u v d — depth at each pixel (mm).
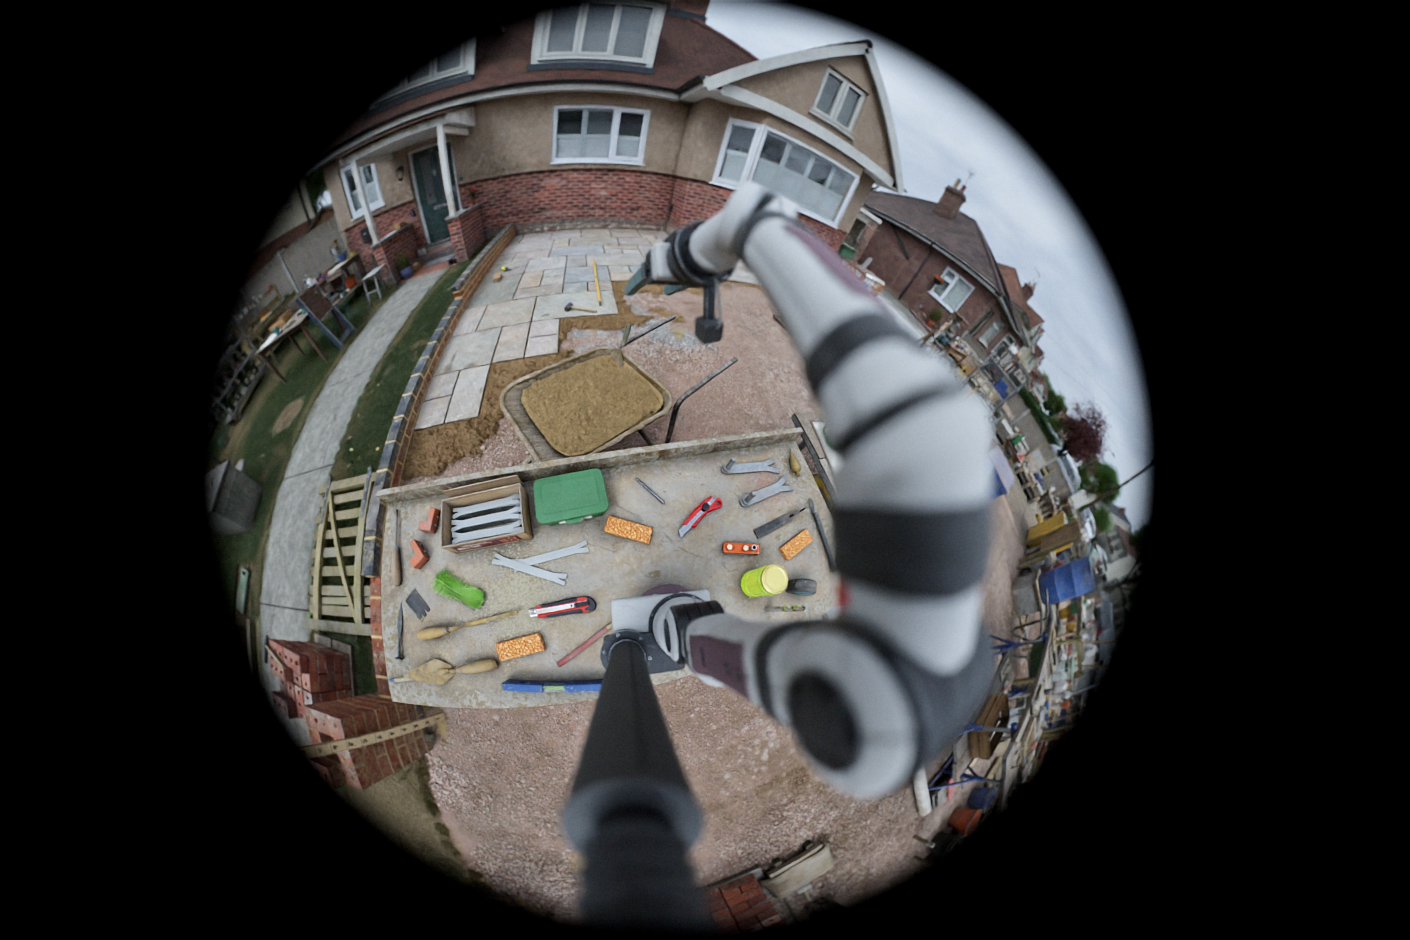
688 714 1004
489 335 1979
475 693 376
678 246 196
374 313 2056
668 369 2172
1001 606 1572
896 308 6518
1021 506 2801
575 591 562
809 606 636
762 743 941
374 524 908
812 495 824
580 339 2196
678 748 893
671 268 224
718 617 235
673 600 406
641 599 423
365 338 1793
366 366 1605
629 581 600
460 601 476
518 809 509
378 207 1575
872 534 62
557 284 2606
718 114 1988
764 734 972
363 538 927
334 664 452
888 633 52
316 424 1157
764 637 123
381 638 697
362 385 1492
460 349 1840
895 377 55
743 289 3476
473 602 479
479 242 3175
